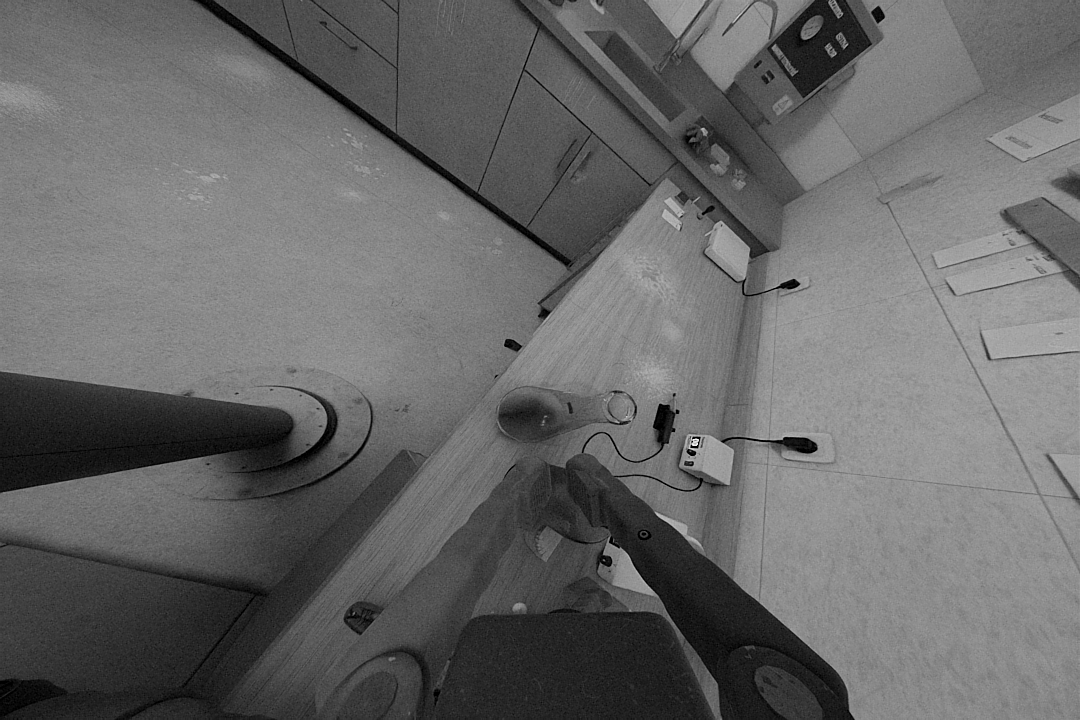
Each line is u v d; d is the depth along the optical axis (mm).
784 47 925
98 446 280
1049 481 353
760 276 1115
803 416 624
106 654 458
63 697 182
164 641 512
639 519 107
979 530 363
